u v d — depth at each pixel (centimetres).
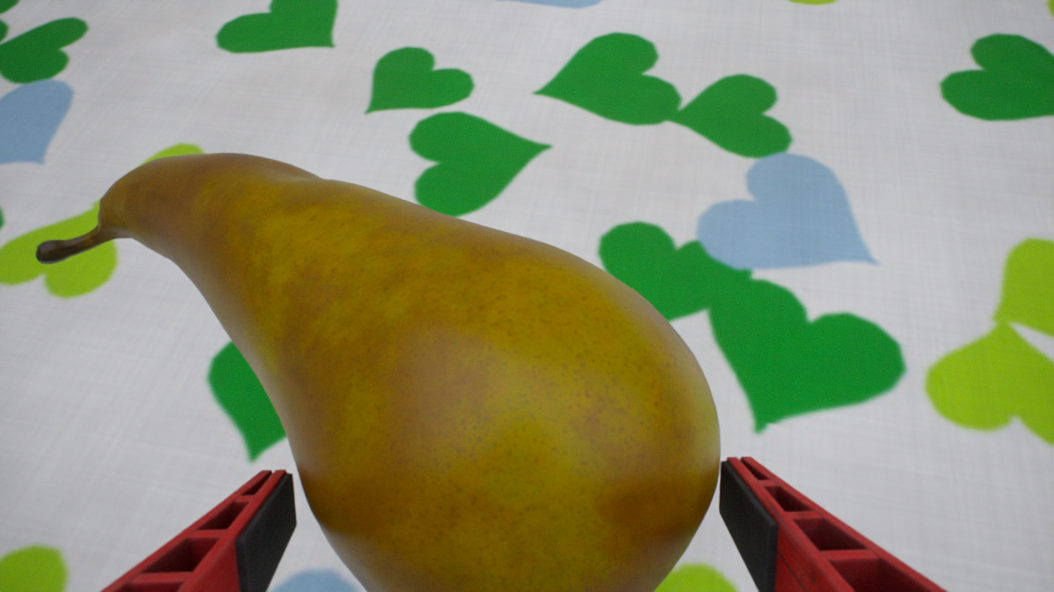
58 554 22.6
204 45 38.3
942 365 25.2
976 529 21.8
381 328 10.2
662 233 29.3
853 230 28.9
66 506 23.6
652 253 28.7
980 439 23.5
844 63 35.1
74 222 31.1
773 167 31.2
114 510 23.4
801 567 9.2
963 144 31.5
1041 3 37.3
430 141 33.1
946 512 22.2
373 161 32.5
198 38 38.8
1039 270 27.4
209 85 36.3
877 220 29.2
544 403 9.3
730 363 25.6
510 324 9.8
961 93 33.5
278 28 39.0
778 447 23.7
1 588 22.1
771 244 28.7
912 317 26.4
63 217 31.3
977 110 32.7
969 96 33.3
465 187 31.3
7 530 23.2
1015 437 23.5
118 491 23.8
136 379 26.3
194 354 26.8
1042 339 25.6
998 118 32.4
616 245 29.0
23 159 33.6
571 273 10.8
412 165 32.3
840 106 33.3
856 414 24.2
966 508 22.2
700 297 27.3
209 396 25.7
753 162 31.4
